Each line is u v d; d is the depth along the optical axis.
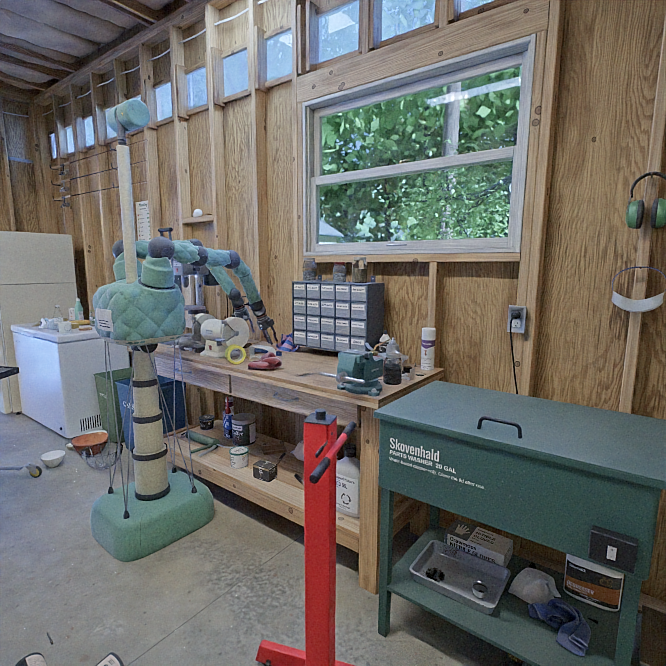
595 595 1.464
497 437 1.251
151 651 1.543
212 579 1.897
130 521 2.022
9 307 3.813
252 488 2.219
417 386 1.857
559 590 1.551
